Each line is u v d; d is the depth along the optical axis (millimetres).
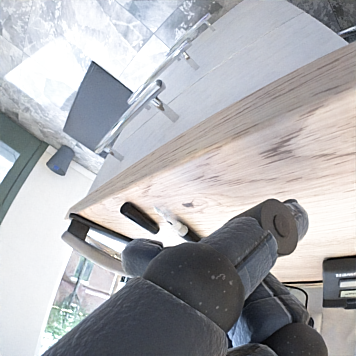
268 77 111
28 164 1376
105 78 862
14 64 827
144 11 571
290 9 149
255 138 67
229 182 95
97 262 241
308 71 57
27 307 1056
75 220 245
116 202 158
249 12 265
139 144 252
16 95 1062
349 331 304
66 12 578
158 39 665
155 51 713
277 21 154
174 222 148
